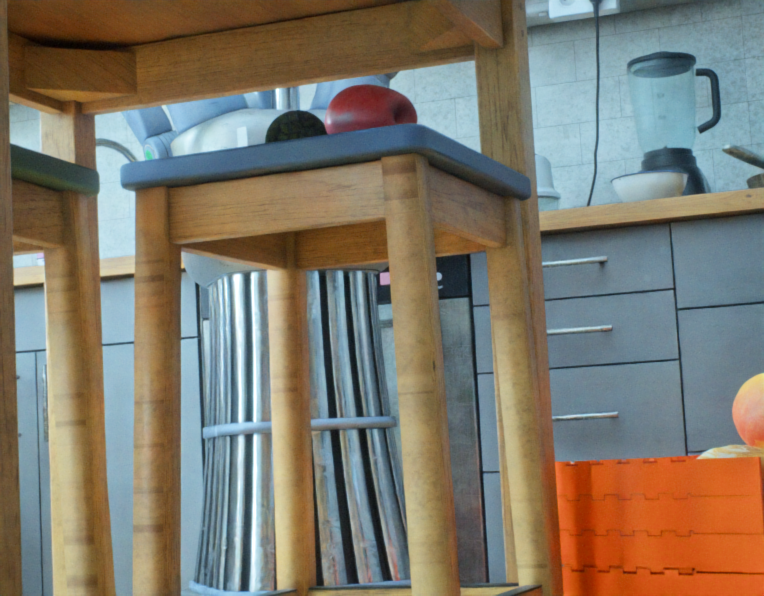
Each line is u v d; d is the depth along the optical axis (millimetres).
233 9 1900
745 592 1613
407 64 1893
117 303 3259
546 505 1704
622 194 2976
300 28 1949
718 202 2790
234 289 2555
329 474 2502
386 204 1450
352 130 1541
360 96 1538
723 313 2808
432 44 1854
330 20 1935
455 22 1712
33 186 1493
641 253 2870
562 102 3545
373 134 1442
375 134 1441
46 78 1976
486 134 1831
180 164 1521
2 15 800
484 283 2974
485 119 1833
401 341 1429
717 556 1643
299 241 1826
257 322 2531
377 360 2599
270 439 2492
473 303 2979
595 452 2870
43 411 3251
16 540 771
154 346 1532
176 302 1556
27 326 3333
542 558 1682
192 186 1544
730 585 1629
